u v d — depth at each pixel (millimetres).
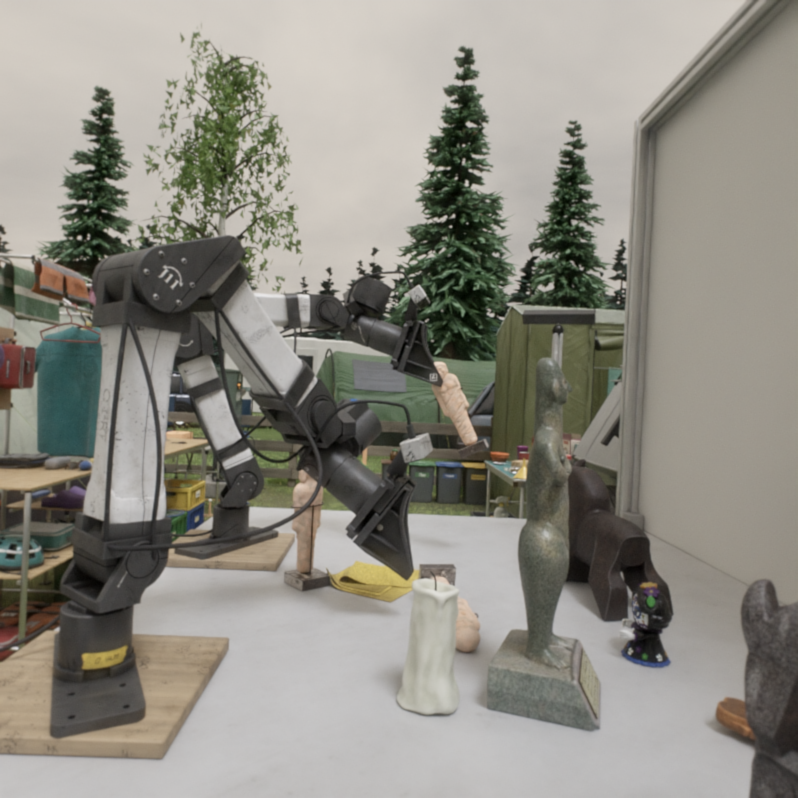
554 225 26579
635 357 1473
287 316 1068
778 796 344
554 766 487
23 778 442
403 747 504
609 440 2280
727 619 848
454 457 7051
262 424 6977
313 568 942
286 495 6466
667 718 571
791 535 918
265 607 810
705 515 1162
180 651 630
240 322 655
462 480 6652
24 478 2501
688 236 1280
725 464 1103
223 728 519
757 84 1060
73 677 534
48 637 649
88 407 3154
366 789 448
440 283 19681
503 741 519
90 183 21620
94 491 569
